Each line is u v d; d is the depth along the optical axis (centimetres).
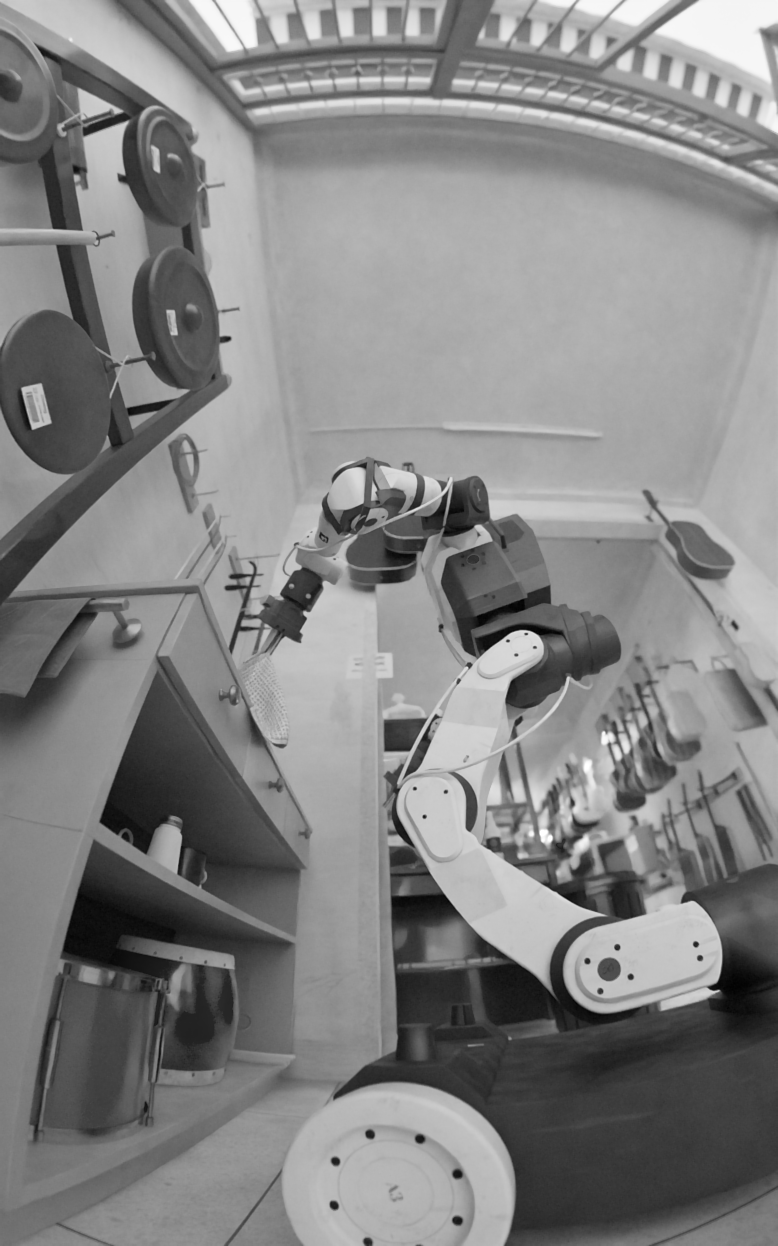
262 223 176.9
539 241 194.9
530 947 45.9
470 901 52.0
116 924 73.2
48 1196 10.7
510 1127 21.8
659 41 92.4
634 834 371.5
